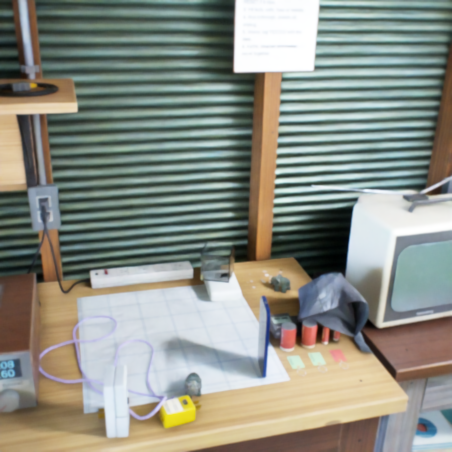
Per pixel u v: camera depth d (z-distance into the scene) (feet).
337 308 4.484
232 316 4.724
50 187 4.768
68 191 5.285
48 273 5.211
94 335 4.431
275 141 5.285
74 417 3.625
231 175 5.631
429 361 4.577
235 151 5.557
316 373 4.088
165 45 4.998
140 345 4.329
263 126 5.196
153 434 3.511
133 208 5.519
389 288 4.749
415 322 5.087
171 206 5.612
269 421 3.643
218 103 5.318
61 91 4.037
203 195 5.649
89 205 5.373
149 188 5.475
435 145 6.059
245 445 3.837
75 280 5.208
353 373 4.099
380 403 3.838
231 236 5.899
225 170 5.611
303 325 4.311
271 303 4.936
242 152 5.573
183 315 4.722
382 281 4.748
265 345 3.876
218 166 5.556
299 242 6.169
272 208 5.554
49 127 5.005
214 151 5.504
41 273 5.511
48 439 3.451
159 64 5.034
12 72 4.762
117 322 4.604
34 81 4.358
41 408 3.691
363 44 5.471
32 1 4.316
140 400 3.778
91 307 4.797
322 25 5.285
